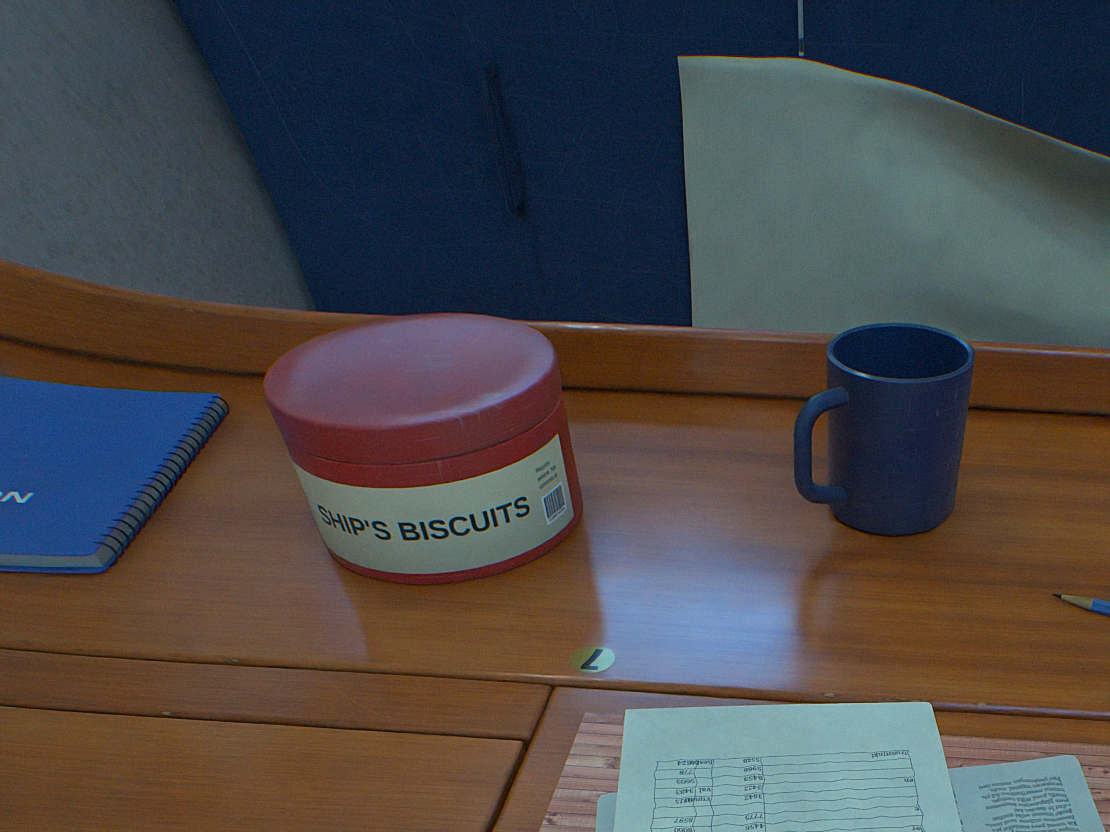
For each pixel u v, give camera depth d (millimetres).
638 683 483
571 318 1226
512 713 465
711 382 694
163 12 1095
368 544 519
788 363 680
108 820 414
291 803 422
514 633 507
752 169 1070
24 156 935
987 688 484
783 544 572
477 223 1151
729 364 684
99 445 612
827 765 441
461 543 522
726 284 1165
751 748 448
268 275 1197
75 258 958
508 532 531
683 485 616
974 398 688
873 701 478
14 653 488
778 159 1060
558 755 446
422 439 477
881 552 568
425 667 487
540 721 463
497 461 504
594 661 493
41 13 980
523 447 512
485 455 498
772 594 537
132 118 1036
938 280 1126
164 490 598
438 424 475
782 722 461
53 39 983
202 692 471
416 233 1165
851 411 531
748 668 492
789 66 998
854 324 1184
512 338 545
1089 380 673
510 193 1091
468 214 1145
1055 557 567
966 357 542
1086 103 1025
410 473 488
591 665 490
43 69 968
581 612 521
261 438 651
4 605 515
